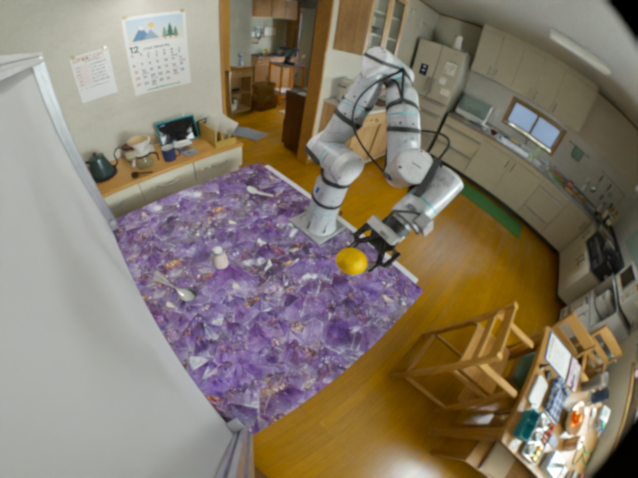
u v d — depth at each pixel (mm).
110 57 925
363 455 883
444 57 2000
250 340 752
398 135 613
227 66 1422
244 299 856
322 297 867
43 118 480
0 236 158
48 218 316
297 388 643
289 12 3208
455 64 1949
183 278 903
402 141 611
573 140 1377
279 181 1322
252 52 3872
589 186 1370
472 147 2458
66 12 583
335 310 831
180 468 169
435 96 2448
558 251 1808
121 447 129
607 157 946
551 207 1770
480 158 2433
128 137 1352
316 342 750
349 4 1275
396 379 1214
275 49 4062
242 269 942
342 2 1300
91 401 151
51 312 193
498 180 2339
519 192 2130
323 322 800
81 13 637
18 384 86
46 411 91
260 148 2954
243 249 1007
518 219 2311
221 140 1426
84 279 355
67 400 122
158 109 1343
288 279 917
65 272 289
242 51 3150
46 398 102
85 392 154
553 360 558
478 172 2551
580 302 1040
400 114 597
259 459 901
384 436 956
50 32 613
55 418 94
